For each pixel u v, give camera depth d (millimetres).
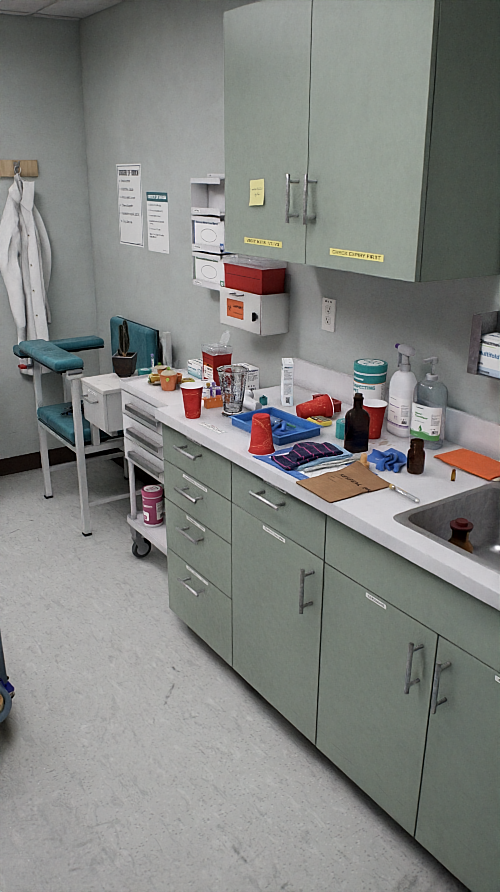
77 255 4267
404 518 1769
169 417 2506
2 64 3751
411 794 1849
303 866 1914
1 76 3765
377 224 1936
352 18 1865
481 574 1526
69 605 3080
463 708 1638
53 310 4283
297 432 2262
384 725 1888
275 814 2074
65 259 4235
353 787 2168
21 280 4025
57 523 3797
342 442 2269
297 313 2826
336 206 2052
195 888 1852
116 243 4021
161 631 2910
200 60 3034
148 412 2984
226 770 2230
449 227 1881
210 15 2916
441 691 1687
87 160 4129
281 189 2237
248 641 2401
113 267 4111
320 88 2012
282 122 2172
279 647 2246
